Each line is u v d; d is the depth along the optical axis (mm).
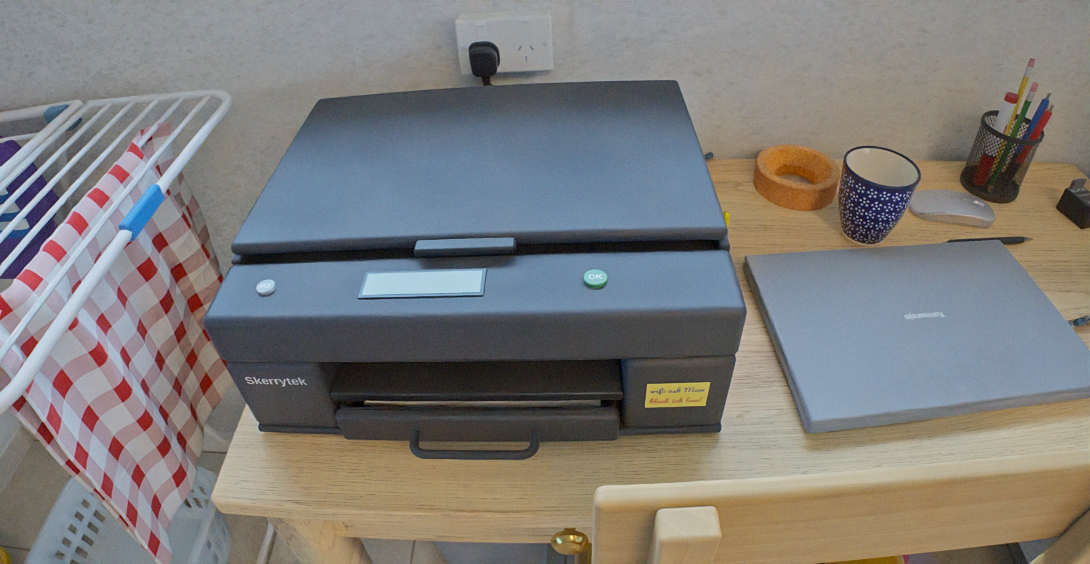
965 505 347
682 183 549
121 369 604
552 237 516
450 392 537
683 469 534
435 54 816
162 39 805
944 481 331
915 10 723
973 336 577
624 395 530
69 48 812
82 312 568
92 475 546
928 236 727
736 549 380
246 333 497
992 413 536
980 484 330
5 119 806
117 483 593
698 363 494
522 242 521
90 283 491
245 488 551
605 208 531
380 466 561
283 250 538
